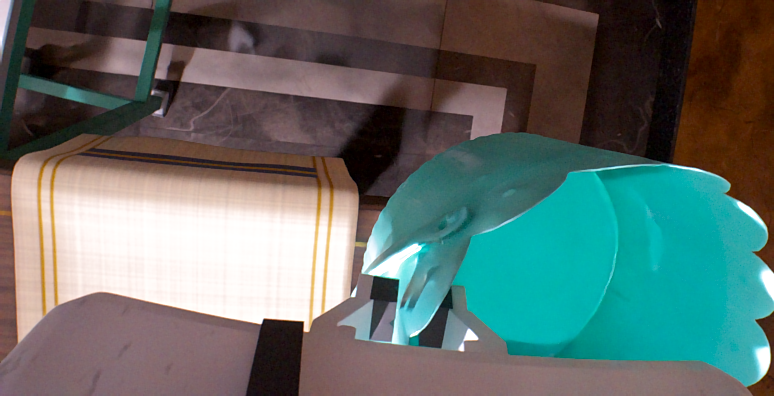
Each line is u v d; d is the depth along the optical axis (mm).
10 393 89
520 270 312
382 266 208
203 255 338
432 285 172
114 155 356
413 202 245
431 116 1163
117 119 639
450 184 230
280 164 421
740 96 1102
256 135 1038
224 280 345
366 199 392
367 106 1112
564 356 330
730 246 243
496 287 308
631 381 138
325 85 1077
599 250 333
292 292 363
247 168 391
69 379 97
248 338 126
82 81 903
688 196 248
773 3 1035
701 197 238
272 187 354
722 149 1134
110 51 918
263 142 1045
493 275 306
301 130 1069
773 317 934
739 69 1112
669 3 1343
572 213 320
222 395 106
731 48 1141
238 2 997
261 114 1037
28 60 801
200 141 1000
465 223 183
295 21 1041
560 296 326
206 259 339
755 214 211
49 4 864
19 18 333
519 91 1228
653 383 138
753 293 239
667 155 1288
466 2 1161
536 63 1235
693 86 1247
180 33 963
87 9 892
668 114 1303
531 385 131
